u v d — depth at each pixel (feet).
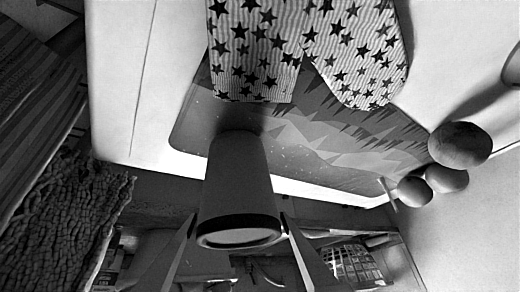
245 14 0.489
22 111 0.491
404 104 0.864
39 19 0.936
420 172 1.443
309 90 0.745
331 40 0.574
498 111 0.976
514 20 0.603
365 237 4.128
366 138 1.027
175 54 0.587
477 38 0.644
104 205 1.013
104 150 0.888
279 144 0.985
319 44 0.576
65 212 0.819
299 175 1.259
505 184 3.107
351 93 0.738
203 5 0.496
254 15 0.491
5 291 0.626
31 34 0.916
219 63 0.593
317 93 0.760
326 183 1.398
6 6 0.739
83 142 1.098
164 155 0.960
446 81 0.783
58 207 0.808
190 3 0.489
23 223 0.689
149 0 0.476
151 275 0.397
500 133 1.149
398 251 4.175
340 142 1.029
